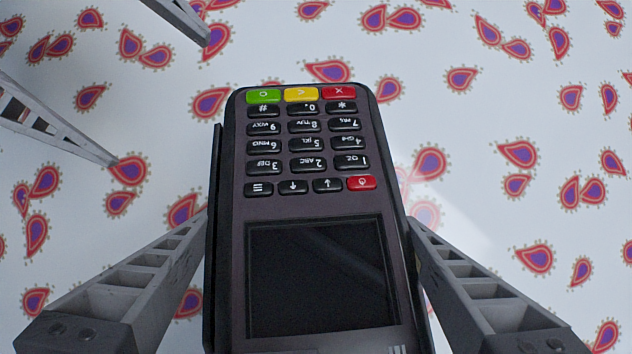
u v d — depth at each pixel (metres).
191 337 0.241
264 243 0.135
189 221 0.135
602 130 0.274
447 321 0.099
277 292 0.125
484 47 0.283
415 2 0.289
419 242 0.131
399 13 0.286
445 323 0.100
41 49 0.276
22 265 0.245
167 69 0.274
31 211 0.252
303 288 0.127
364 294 0.126
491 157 0.267
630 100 0.280
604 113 0.277
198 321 0.243
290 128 0.159
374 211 0.140
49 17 0.282
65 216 0.253
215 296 0.123
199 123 0.267
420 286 0.127
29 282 0.243
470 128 0.271
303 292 0.126
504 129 0.271
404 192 0.261
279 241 0.136
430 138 0.268
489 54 0.282
